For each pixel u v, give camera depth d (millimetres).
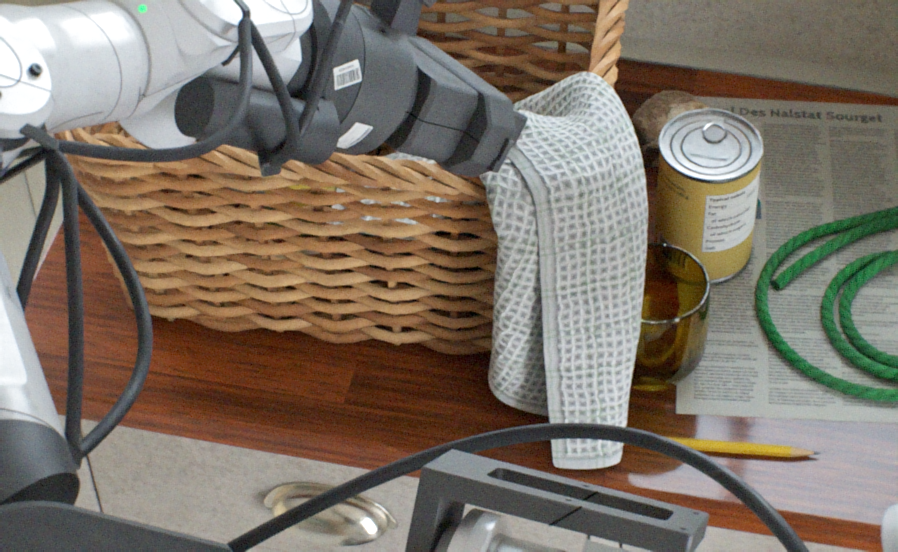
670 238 1499
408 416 1439
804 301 1503
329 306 1453
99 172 1369
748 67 1685
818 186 1586
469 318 1443
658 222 1509
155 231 1434
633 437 817
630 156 1342
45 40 974
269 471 1509
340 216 1369
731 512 1382
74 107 1001
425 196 1345
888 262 1512
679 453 805
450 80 1230
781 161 1606
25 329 834
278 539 1573
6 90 881
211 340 1493
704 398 1442
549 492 623
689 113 1486
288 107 1057
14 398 791
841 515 1368
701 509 1387
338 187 1355
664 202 1484
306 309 1467
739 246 1499
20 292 902
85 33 1006
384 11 1206
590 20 1504
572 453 1395
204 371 1472
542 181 1306
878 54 1666
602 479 1396
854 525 1364
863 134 1626
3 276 839
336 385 1460
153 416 1455
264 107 1110
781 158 1609
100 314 1513
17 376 803
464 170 1248
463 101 1229
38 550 732
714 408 1436
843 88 1667
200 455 1515
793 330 1484
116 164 1370
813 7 1647
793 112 1646
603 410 1381
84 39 1003
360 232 1404
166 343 1492
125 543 746
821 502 1376
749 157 1456
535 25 1523
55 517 743
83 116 1016
